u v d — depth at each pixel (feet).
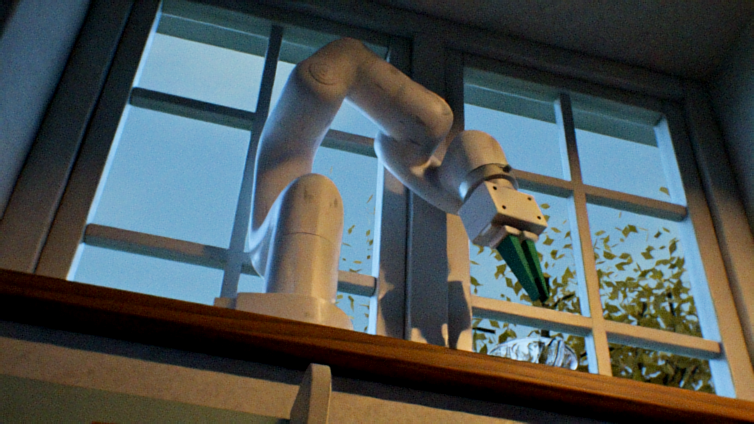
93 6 4.611
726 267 4.698
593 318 4.274
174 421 2.286
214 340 2.532
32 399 2.225
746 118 5.133
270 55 4.868
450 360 2.644
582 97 5.378
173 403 2.317
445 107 4.042
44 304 2.427
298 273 3.132
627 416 2.782
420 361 2.614
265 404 2.486
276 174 3.961
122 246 3.872
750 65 5.203
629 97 5.454
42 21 3.685
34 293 2.424
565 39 5.450
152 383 2.437
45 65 3.894
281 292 3.086
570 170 4.921
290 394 2.526
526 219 3.785
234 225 4.061
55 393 2.250
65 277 3.627
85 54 4.376
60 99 4.147
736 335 4.410
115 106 4.291
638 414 2.771
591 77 5.431
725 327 4.425
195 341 2.538
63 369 2.395
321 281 3.149
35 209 3.725
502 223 3.753
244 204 4.154
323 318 2.960
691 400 2.788
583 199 4.794
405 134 4.026
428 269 4.080
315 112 3.838
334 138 4.595
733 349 4.345
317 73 3.805
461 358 2.659
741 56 5.319
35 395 2.233
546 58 5.376
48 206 3.751
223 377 2.505
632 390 2.752
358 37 5.128
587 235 4.626
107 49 4.438
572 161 4.970
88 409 2.247
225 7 4.985
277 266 3.180
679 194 5.070
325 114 3.864
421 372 2.626
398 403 2.600
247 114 4.536
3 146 3.473
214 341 2.536
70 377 2.386
